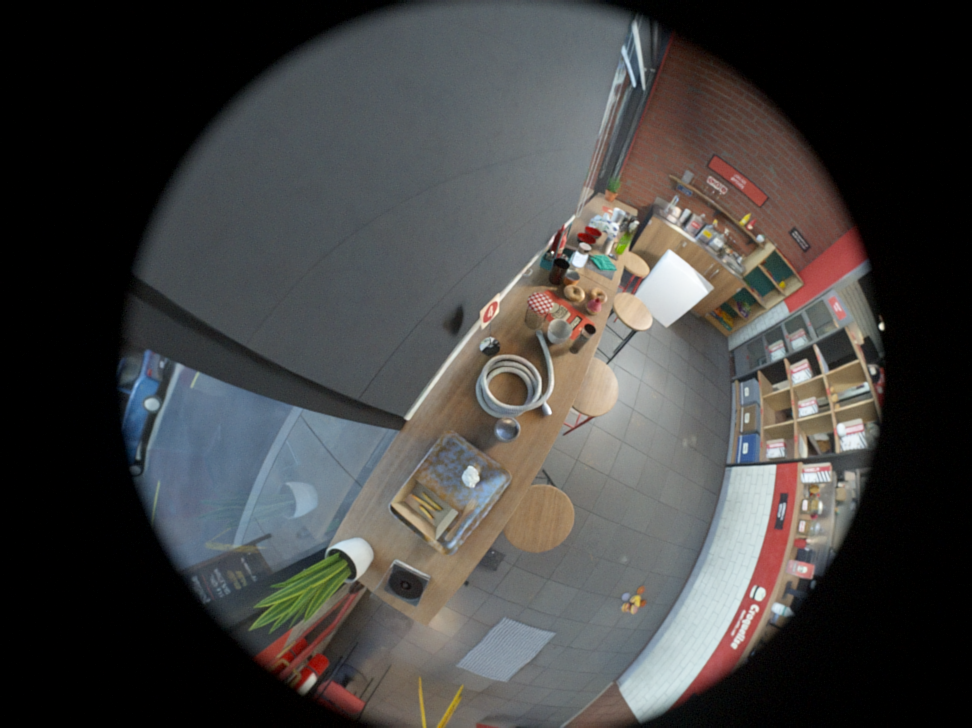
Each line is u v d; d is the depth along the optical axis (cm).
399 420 53.6
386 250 21.4
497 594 97.5
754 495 82.2
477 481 50.6
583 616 86.2
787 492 51.9
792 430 75.3
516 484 52.1
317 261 14.2
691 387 169.7
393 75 5.6
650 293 185.5
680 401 163.0
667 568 98.4
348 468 127.8
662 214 160.7
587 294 80.3
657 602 83.3
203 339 6.7
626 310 116.8
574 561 109.4
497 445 56.2
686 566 95.8
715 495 123.0
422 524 43.9
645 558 105.7
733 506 97.7
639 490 131.3
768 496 67.9
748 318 163.4
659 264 168.6
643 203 174.4
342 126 7.0
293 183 7.5
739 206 94.3
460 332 56.9
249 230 6.6
